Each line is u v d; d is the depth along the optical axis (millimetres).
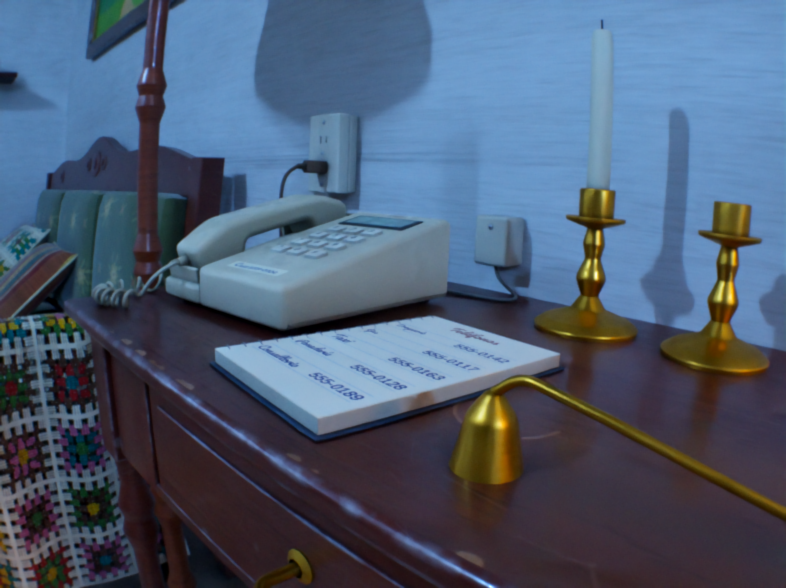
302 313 432
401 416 289
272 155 977
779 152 430
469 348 380
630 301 558
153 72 683
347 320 489
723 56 452
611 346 437
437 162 719
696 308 508
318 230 567
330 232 554
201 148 1169
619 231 559
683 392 334
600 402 318
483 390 329
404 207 768
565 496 216
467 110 676
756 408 303
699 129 483
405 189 763
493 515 203
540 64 596
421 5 704
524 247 643
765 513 190
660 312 536
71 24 1998
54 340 811
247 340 415
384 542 195
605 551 177
